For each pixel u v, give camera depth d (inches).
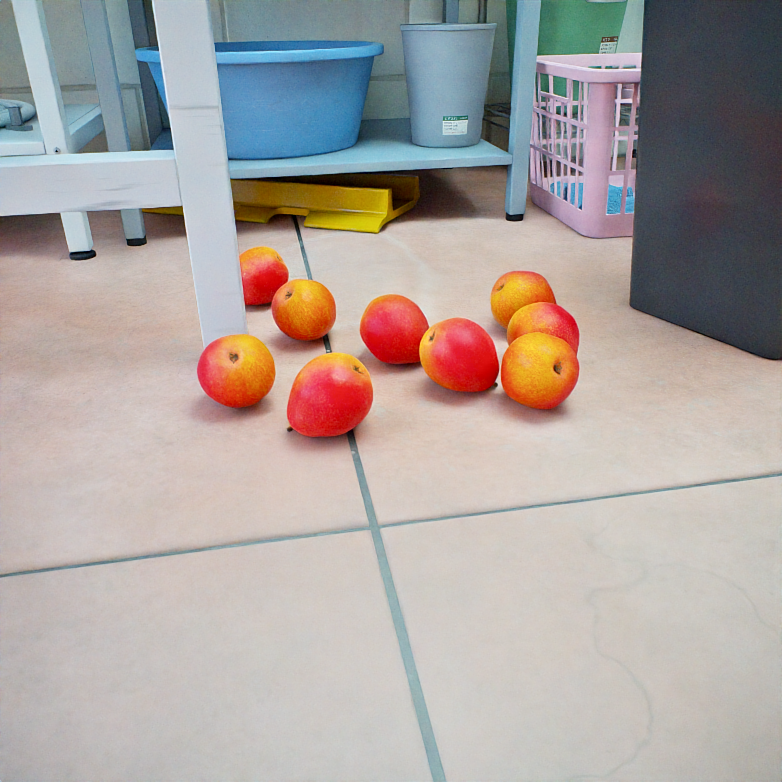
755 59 26.41
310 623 17.68
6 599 18.56
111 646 17.13
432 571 19.25
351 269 41.63
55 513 21.72
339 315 35.41
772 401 27.17
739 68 27.01
